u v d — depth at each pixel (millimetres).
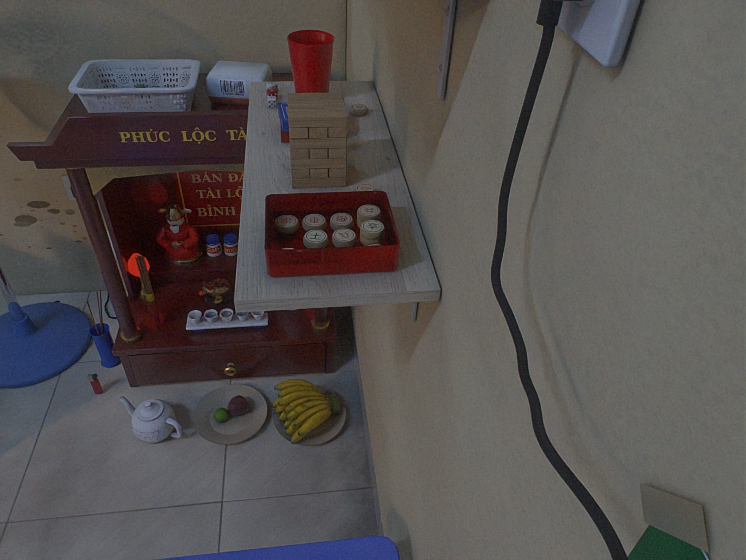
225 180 1765
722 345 220
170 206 1703
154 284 1795
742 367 211
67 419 1610
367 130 937
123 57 1514
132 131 1161
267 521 1412
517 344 349
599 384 314
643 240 267
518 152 345
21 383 1673
